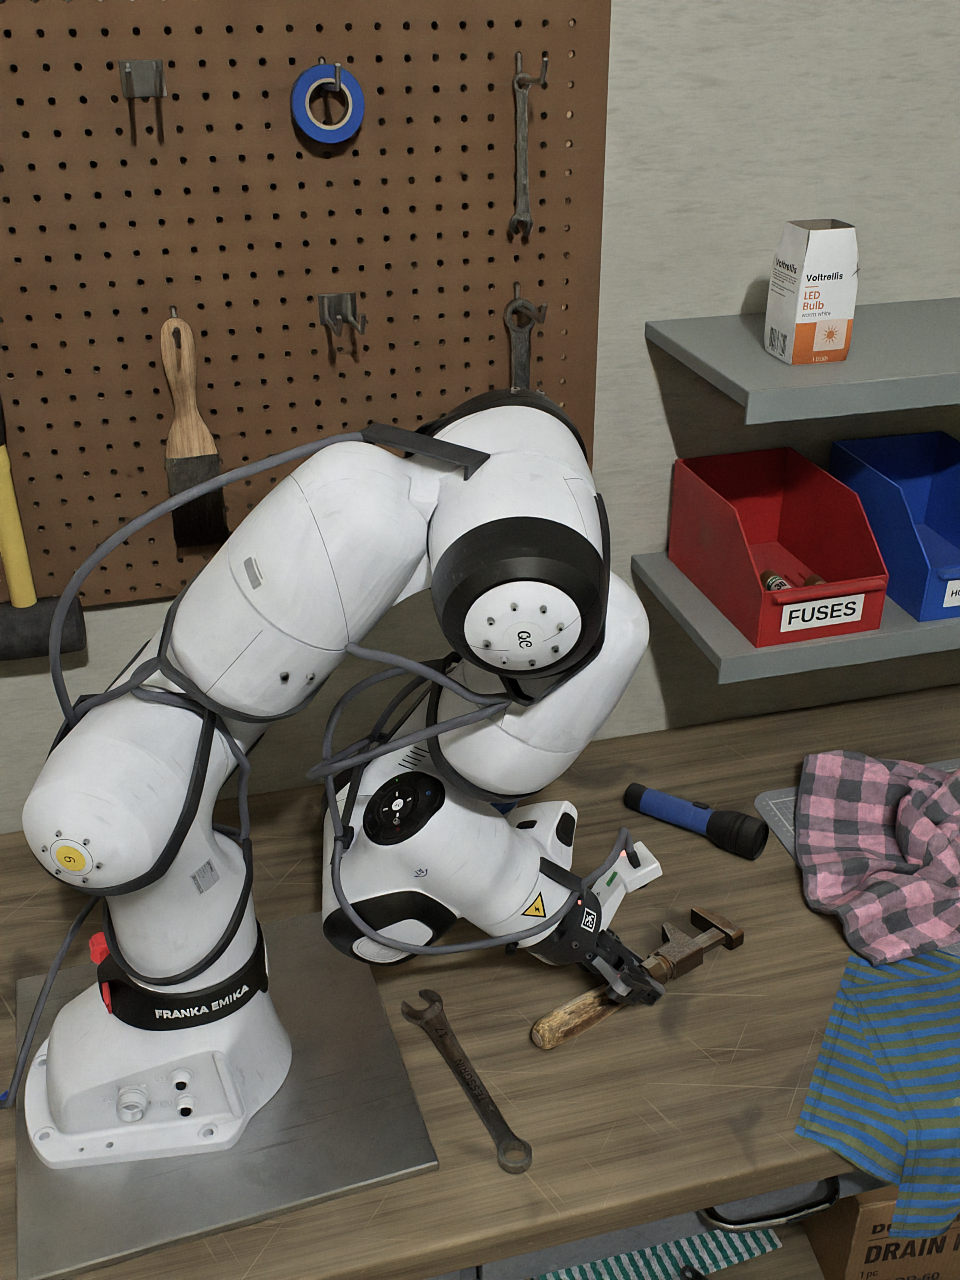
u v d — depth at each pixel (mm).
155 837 804
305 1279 903
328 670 806
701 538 1302
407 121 1119
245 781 921
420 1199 959
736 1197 994
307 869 1307
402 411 1226
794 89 1196
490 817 967
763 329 1241
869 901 1185
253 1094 1012
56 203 1054
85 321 1107
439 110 1098
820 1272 1576
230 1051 977
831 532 1305
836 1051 1085
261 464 756
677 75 1161
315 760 1430
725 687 1537
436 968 1178
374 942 979
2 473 1122
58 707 1312
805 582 1301
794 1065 1073
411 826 927
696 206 1227
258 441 1203
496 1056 1084
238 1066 989
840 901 1216
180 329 1112
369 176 1110
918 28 1199
